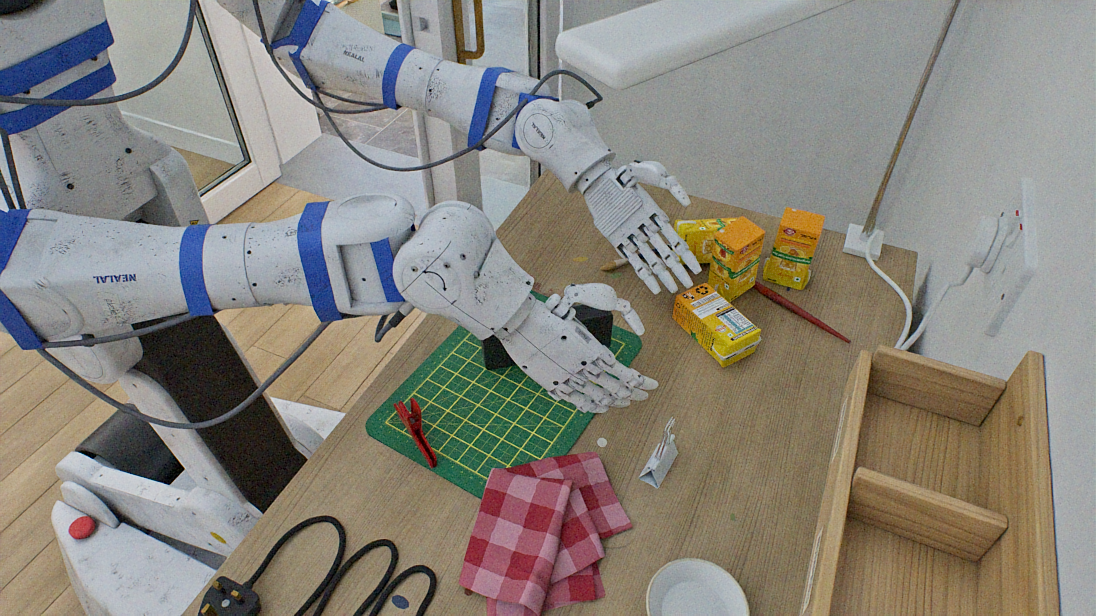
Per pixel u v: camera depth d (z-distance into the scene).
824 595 0.438
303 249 0.630
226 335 0.991
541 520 0.709
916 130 1.630
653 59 0.496
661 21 0.532
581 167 0.893
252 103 2.460
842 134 1.707
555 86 1.918
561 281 1.000
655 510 0.744
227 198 2.492
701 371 0.881
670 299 0.974
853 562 0.494
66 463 1.244
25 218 0.637
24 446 1.824
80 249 0.623
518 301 0.656
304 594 0.679
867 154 1.713
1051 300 0.540
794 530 0.728
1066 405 0.459
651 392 0.857
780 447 0.801
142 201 0.818
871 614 0.468
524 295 0.661
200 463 1.021
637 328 0.709
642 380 0.727
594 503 0.741
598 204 0.918
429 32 1.297
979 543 0.478
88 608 1.254
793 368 0.885
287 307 2.194
